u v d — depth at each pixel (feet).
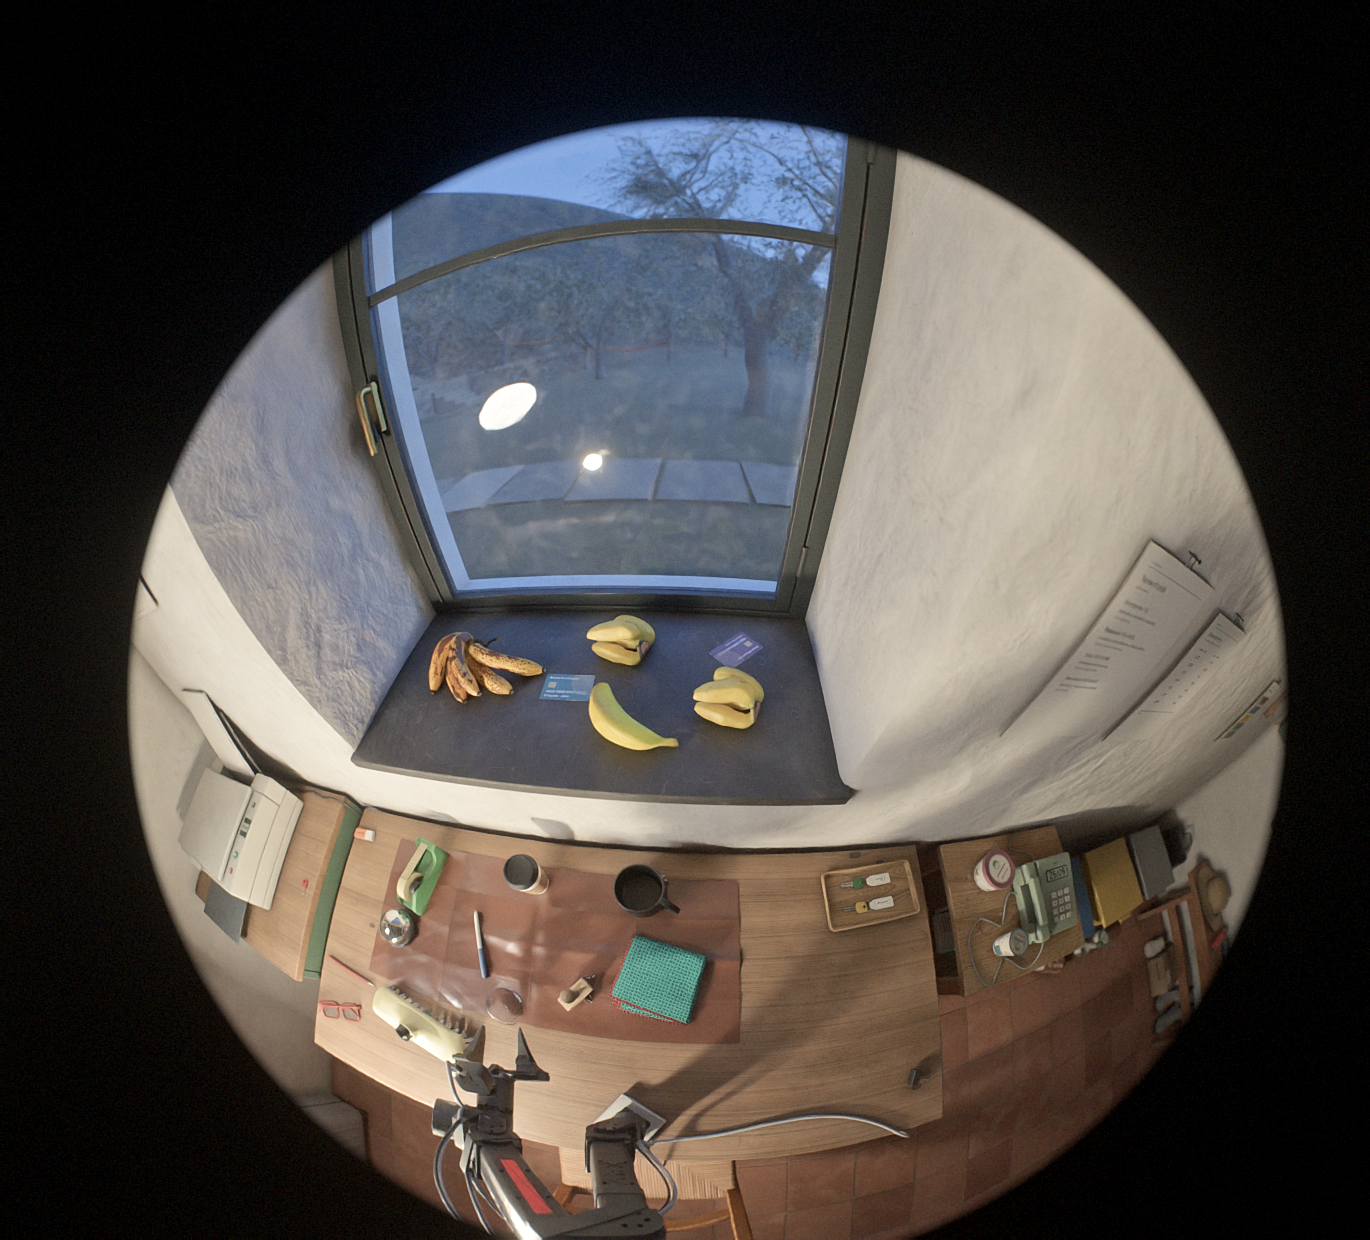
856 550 1.583
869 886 2.202
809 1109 1.314
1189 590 0.622
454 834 2.255
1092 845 4.424
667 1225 0.935
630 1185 0.603
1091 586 0.747
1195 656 0.846
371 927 1.714
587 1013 1.657
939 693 1.149
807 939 2.006
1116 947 3.252
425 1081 1.152
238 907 1.213
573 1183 1.254
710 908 2.119
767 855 2.350
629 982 1.780
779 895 2.184
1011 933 1.816
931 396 0.846
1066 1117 1.624
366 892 1.858
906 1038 1.554
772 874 2.270
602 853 2.299
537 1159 1.969
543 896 2.076
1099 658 0.929
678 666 2.126
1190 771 2.242
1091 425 0.424
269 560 0.915
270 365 0.500
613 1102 1.320
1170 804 3.434
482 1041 1.305
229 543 0.671
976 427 0.693
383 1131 1.562
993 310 0.466
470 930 1.860
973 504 0.775
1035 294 0.323
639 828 2.117
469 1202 1.228
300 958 1.291
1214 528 0.443
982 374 0.604
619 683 2.030
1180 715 1.271
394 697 1.878
